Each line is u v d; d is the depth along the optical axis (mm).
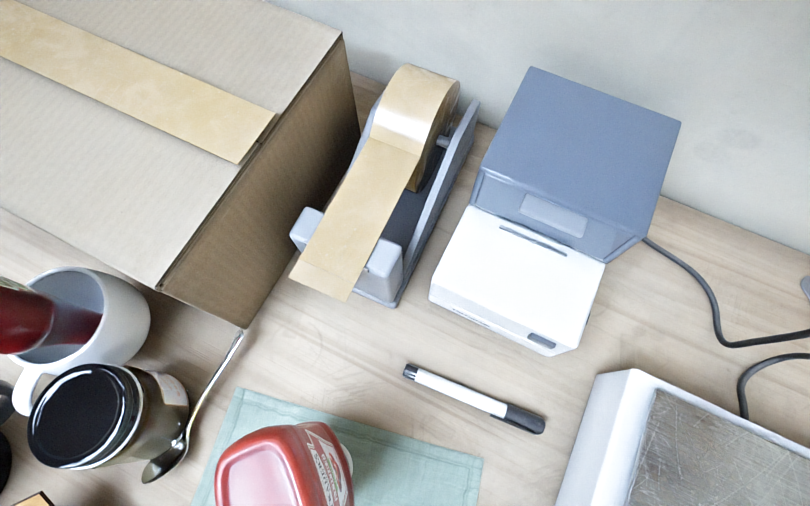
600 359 400
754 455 289
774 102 323
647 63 342
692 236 447
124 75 311
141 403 311
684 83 343
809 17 267
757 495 280
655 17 309
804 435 378
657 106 372
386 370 395
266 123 297
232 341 385
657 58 335
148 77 310
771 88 315
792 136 340
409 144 349
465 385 391
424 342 404
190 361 396
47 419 295
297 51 326
